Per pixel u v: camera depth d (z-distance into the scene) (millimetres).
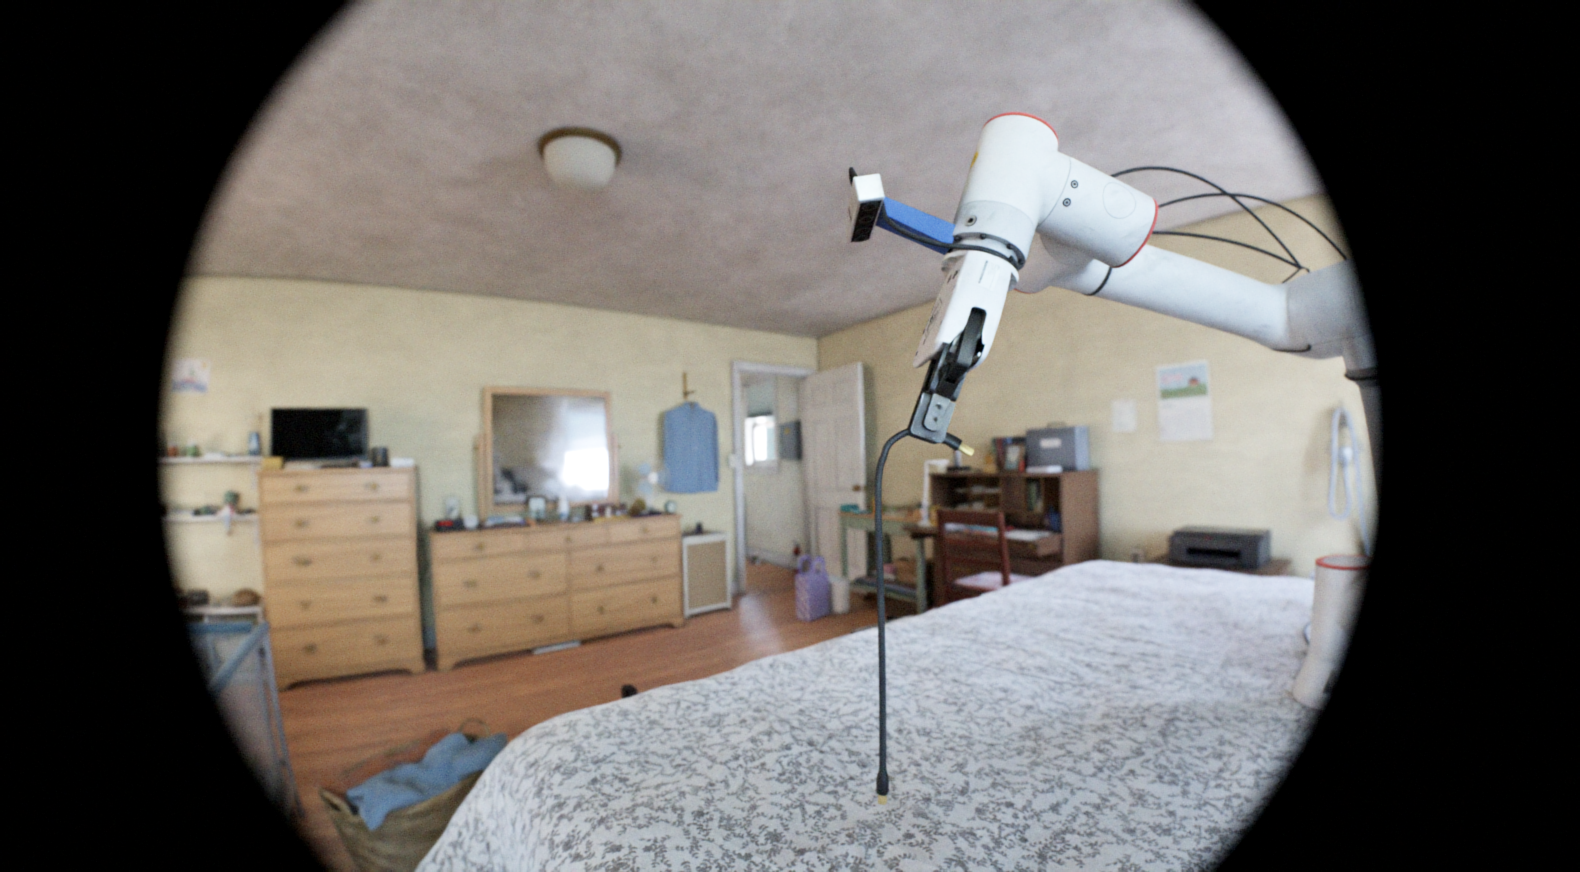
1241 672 809
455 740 1623
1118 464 3074
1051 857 464
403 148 1858
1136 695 785
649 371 4368
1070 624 1168
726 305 4214
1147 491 2934
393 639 2867
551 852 528
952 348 474
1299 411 2287
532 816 601
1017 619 1242
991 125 498
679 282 3638
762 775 650
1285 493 2345
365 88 1484
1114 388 3087
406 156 1914
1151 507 2914
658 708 840
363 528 2814
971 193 493
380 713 2381
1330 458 2163
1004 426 3716
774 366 5063
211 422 2703
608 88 1658
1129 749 626
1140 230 482
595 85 1637
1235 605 1166
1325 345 550
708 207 2562
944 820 538
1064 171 476
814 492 5176
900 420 4514
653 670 3045
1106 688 832
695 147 2043
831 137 2002
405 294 3379
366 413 3046
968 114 1844
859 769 657
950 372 464
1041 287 636
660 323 4439
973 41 1471
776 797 602
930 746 700
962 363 449
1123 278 592
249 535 2813
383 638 2837
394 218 2415
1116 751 628
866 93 1736
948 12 1359
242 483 2804
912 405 4404
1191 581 1451
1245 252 2460
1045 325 3448
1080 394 3265
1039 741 688
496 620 3183
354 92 1490
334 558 2720
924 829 522
